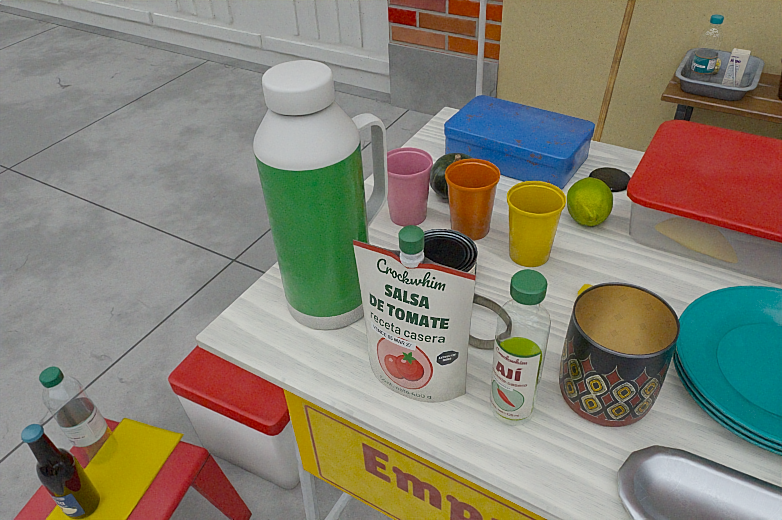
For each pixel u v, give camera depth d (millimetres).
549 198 740
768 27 1886
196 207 2266
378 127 630
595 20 2135
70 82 3131
